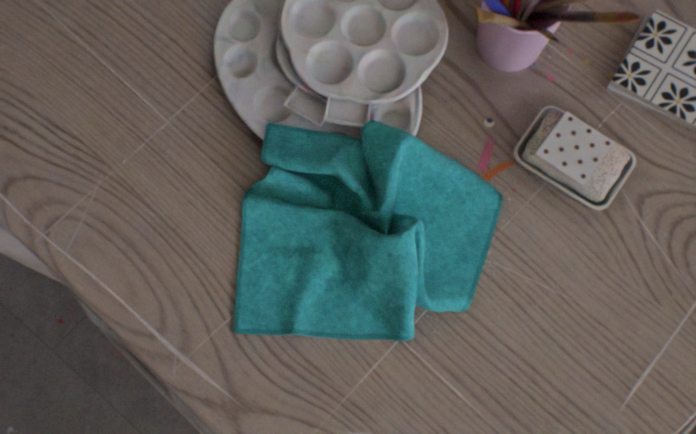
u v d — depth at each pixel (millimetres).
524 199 888
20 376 1583
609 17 734
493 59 910
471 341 848
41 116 909
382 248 818
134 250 871
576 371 841
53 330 1606
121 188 888
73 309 1617
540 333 851
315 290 855
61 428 1559
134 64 926
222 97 917
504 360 843
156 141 903
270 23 920
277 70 906
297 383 836
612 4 949
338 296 854
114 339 898
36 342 1600
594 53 933
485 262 870
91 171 893
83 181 890
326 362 841
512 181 894
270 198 868
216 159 898
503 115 913
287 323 845
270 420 826
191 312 854
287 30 897
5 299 1621
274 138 882
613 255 873
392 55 893
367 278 840
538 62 930
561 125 870
